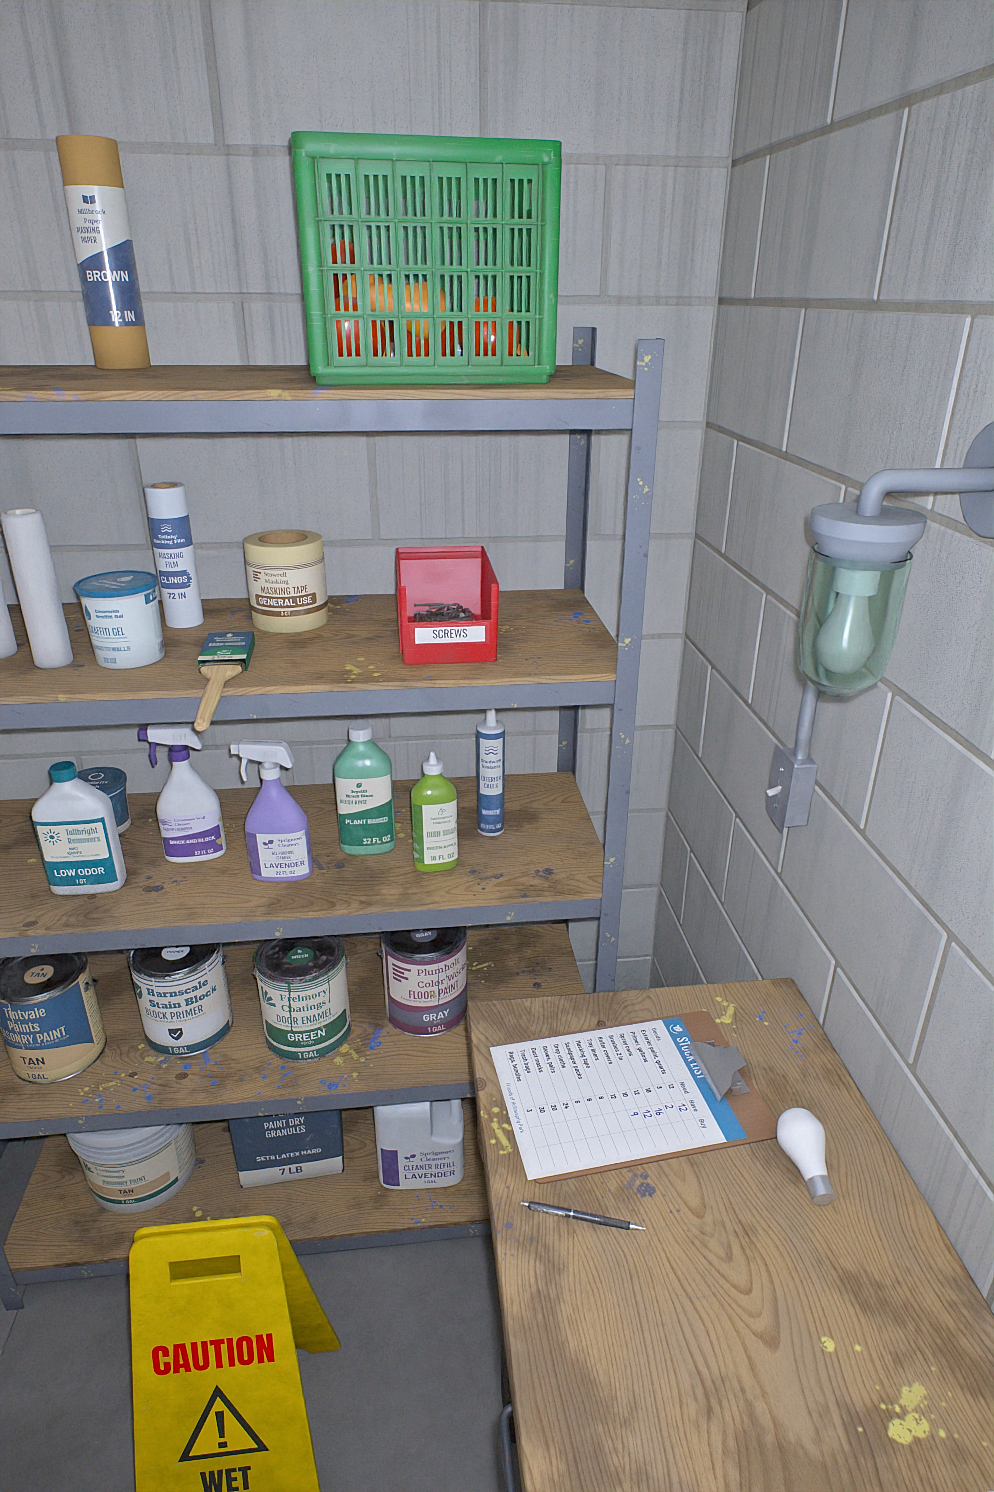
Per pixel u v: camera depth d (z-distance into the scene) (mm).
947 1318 939
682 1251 1002
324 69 1384
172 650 1460
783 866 1434
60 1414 1675
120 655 1373
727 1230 1025
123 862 1572
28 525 1292
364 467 1645
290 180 1440
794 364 1313
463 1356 1772
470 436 1642
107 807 1503
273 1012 1709
